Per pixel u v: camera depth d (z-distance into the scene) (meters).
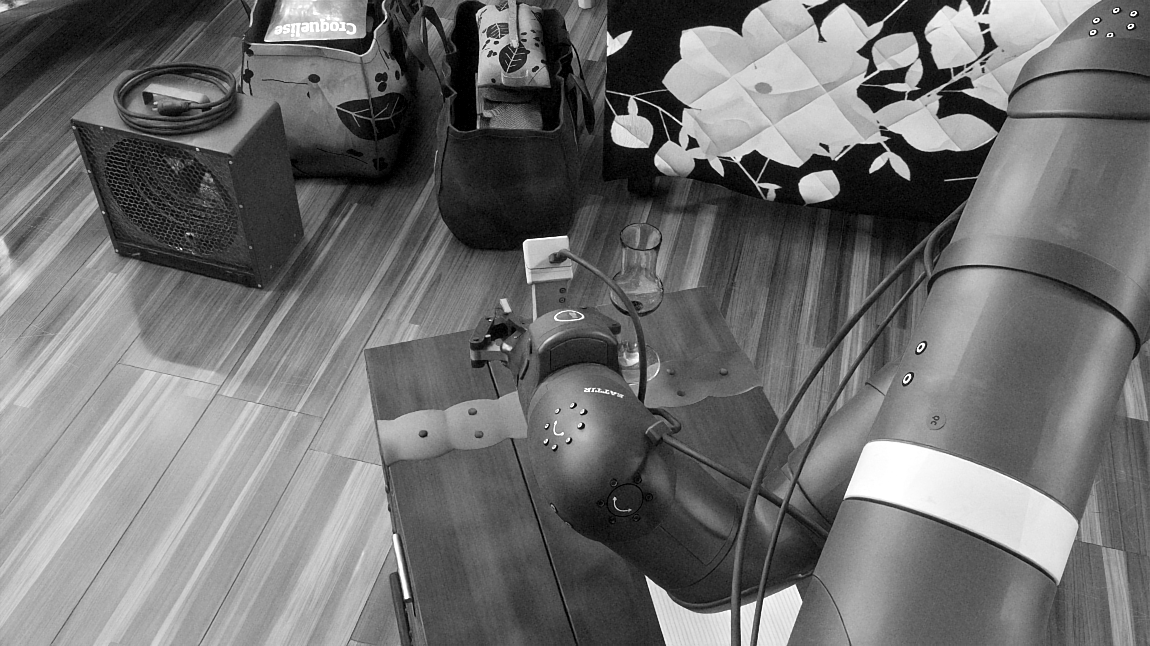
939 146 1.837
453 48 2.044
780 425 0.688
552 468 0.731
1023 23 1.660
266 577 1.542
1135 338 0.535
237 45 2.539
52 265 1.993
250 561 1.560
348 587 1.533
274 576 1.543
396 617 1.416
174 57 2.497
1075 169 0.548
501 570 0.957
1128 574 1.572
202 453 1.695
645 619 0.926
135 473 1.666
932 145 1.839
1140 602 1.540
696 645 0.905
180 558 1.561
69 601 1.509
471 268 2.009
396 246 2.048
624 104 1.937
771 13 1.761
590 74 2.480
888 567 0.499
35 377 1.800
